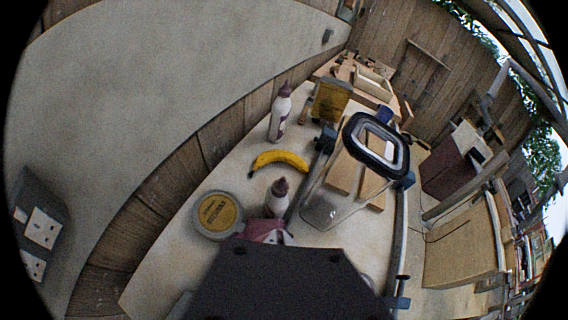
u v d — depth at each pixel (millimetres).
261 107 615
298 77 860
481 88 1238
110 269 146
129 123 153
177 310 170
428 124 2257
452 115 1877
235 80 352
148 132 193
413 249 1149
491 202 569
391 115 701
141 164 199
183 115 255
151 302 165
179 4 122
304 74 940
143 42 114
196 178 411
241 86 388
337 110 554
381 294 269
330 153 544
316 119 620
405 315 706
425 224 1346
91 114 89
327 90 504
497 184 1207
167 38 144
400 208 424
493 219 485
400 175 163
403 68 1924
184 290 214
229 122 455
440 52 1406
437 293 800
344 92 497
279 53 475
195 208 293
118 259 172
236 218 302
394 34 1642
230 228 286
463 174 1203
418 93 2041
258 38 334
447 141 1452
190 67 214
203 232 266
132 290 160
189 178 379
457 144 1243
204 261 269
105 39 63
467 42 991
